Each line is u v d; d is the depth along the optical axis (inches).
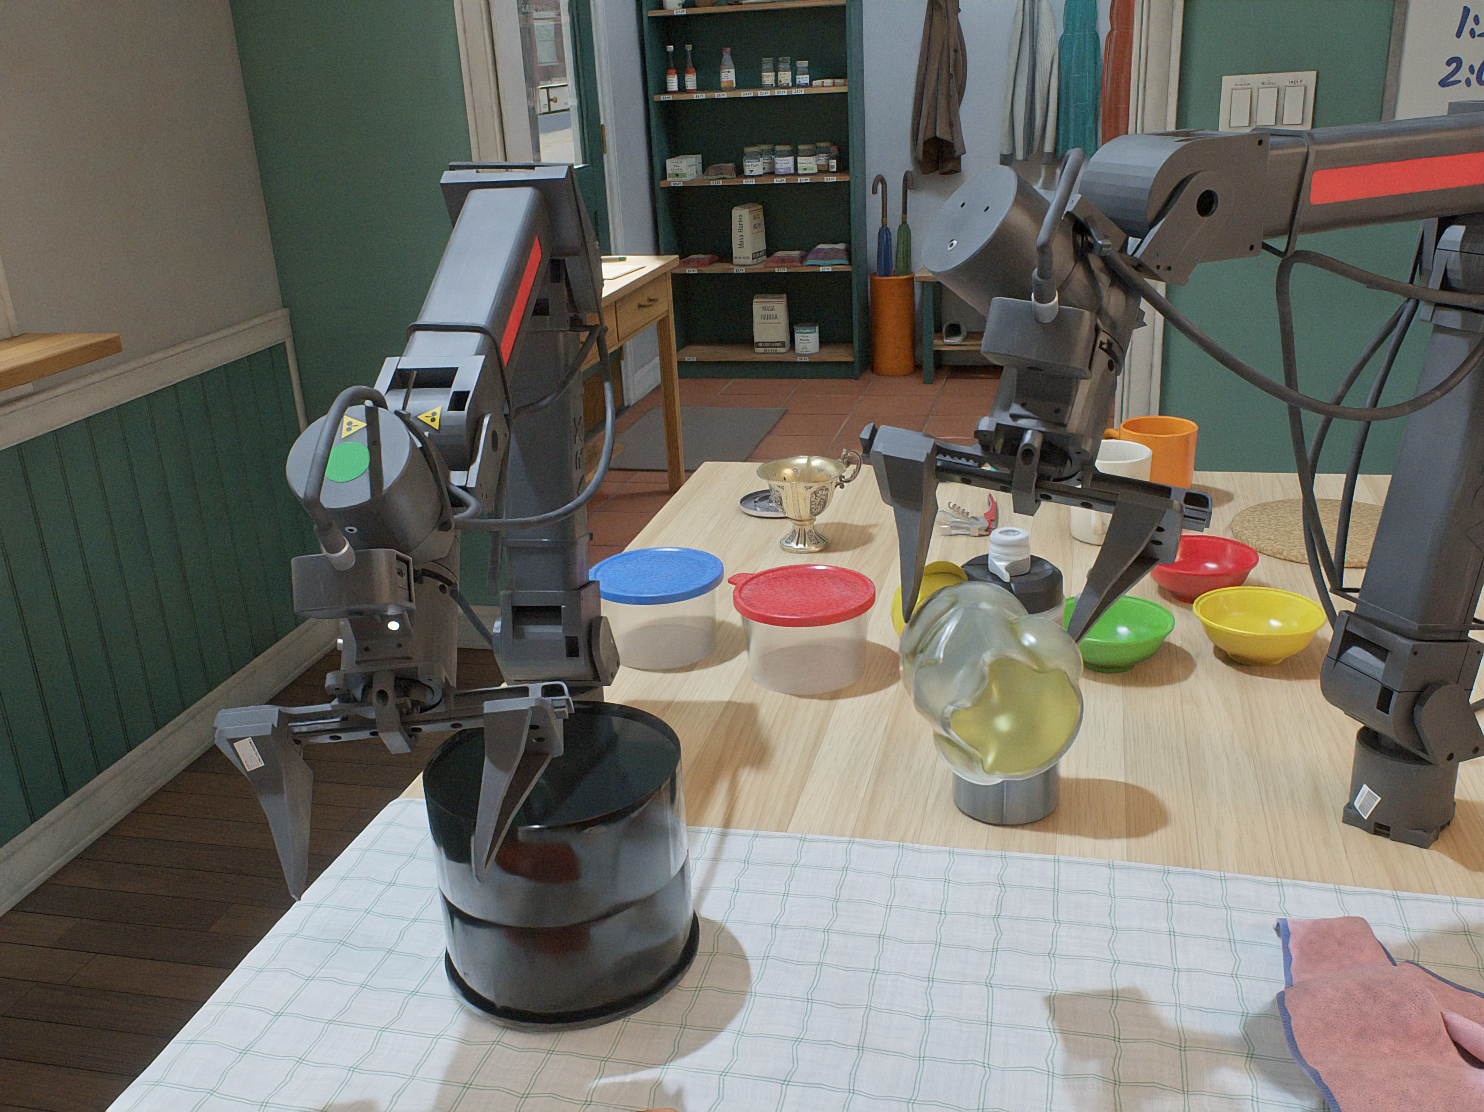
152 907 95.52
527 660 39.01
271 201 123.23
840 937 32.63
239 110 119.43
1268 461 110.16
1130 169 27.01
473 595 132.84
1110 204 27.47
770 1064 28.73
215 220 116.69
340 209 121.89
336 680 26.09
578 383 39.18
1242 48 100.25
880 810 37.95
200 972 88.35
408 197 119.93
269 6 116.88
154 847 102.89
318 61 117.55
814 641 48.82
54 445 99.08
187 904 95.62
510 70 115.63
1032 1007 29.97
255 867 99.53
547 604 38.68
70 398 100.29
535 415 38.18
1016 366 25.22
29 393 97.15
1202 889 33.69
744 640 49.22
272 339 124.33
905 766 40.15
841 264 225.38
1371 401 33.34
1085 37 212.90
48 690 99.41
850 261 228.49
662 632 50.29
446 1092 28.49
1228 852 35.20
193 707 115.56
